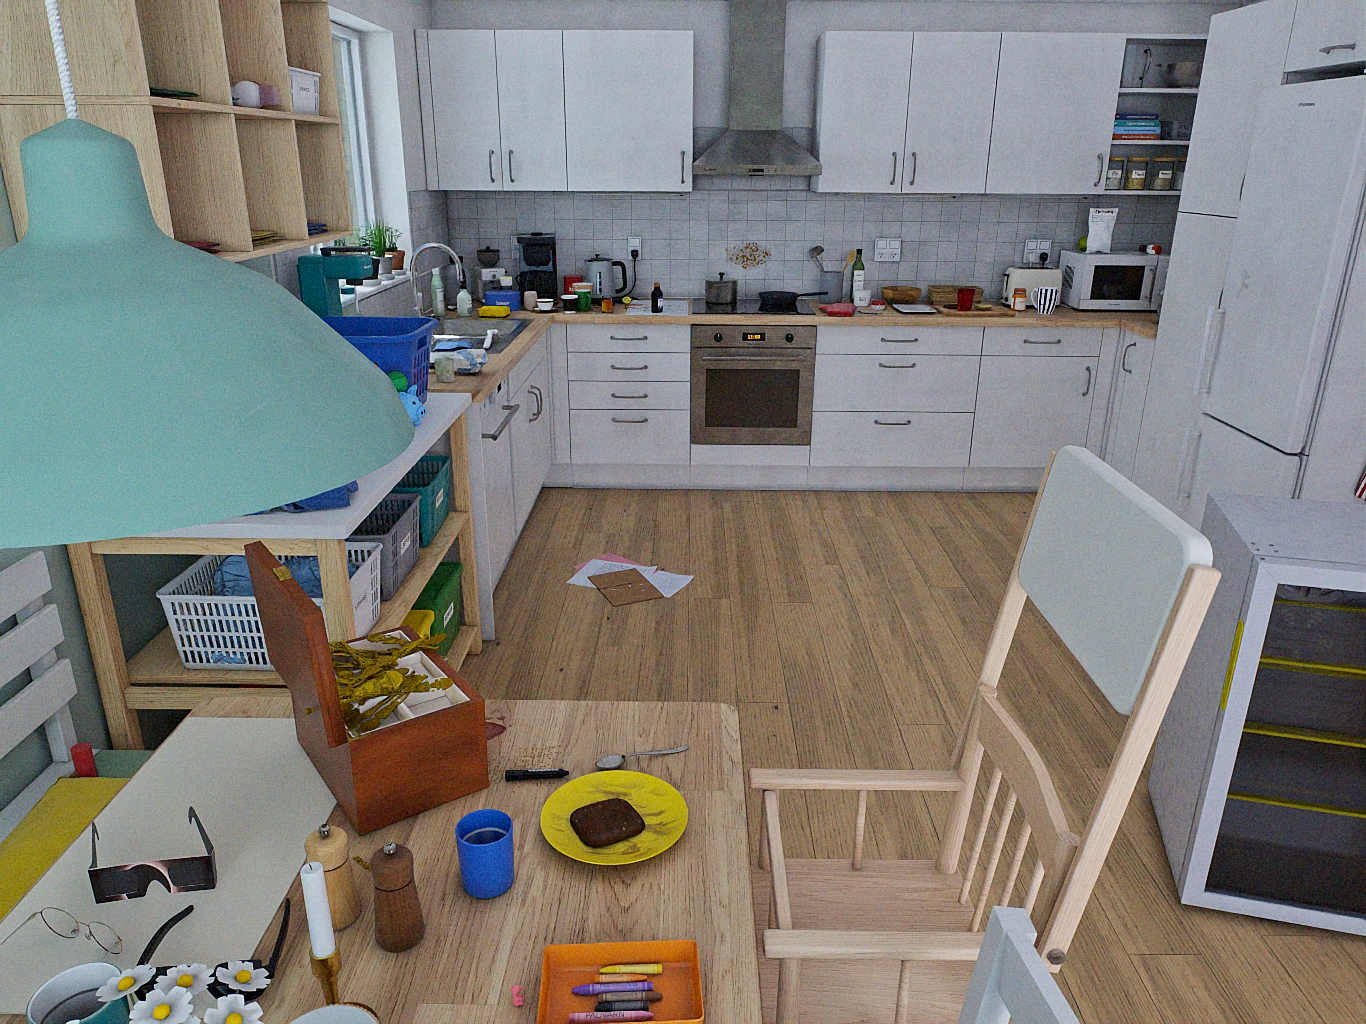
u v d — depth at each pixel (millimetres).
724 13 4690
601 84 4482
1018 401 4739
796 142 4567
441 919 1153
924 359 4674
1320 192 3055
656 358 4689
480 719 1353
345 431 583
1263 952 2075
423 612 2821
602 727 1546
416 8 4451
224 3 2290
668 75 4465
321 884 925
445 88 4496
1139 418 4442
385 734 1268
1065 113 4499
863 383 4718
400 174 4302
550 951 1072
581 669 3217
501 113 4530
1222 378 3616
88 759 1867
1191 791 2196
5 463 480
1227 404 3580
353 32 4034
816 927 1400
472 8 4696
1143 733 1003
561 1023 1010
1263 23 3491
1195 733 2211
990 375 4697
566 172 4617
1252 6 3561
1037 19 4681
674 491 4948
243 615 2090
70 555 1979
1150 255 4708
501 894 1193
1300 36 3275
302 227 2466
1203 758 2132
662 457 4861
